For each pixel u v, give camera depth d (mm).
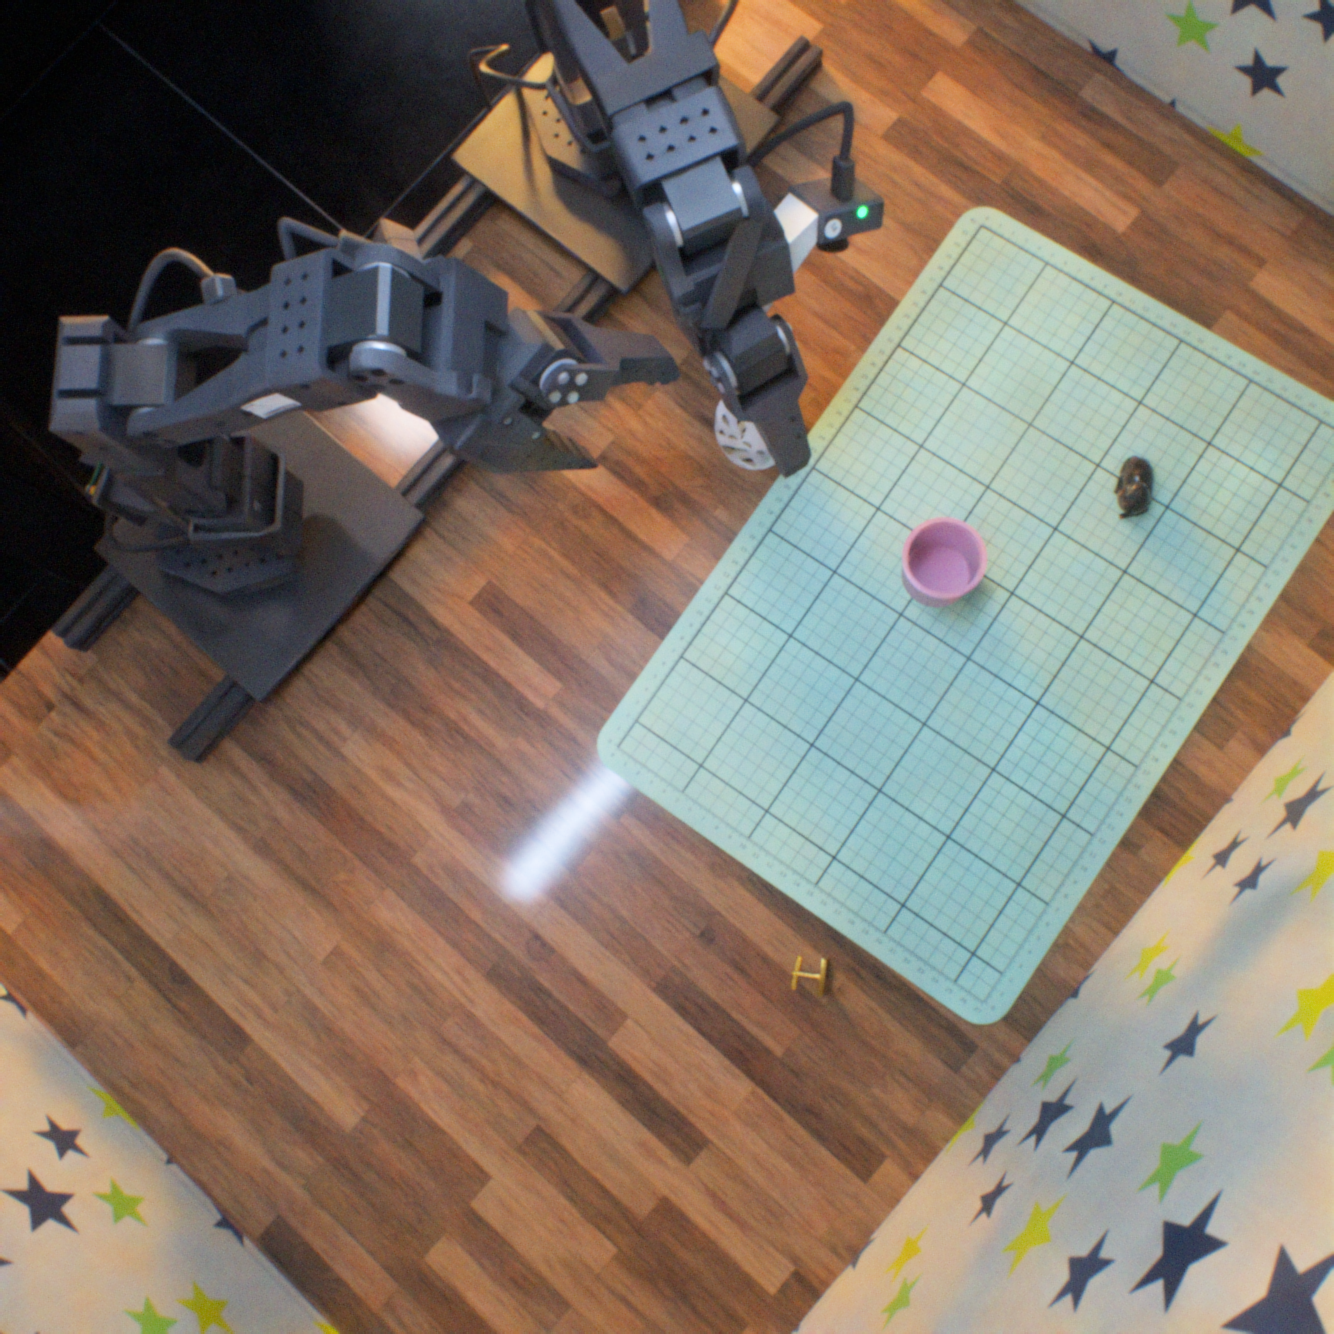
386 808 752
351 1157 719
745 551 756
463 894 739
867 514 752
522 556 771
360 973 737
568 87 670
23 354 1763
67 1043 746
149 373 512
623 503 771
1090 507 740
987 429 754
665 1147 703
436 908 739
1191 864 677
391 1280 705
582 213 778
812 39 813
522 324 505
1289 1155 365
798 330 779
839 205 563
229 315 491
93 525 1585
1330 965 435
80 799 772
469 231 813
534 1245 701
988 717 725
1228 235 763
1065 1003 692
